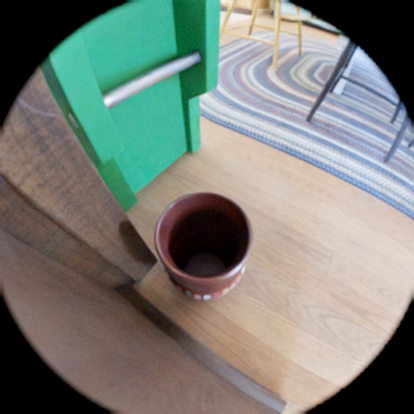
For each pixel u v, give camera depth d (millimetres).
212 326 462
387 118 969
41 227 213
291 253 560
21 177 160
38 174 174
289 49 1493
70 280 219
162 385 140
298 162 756
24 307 94
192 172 727
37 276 150
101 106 314
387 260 540
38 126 153
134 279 476
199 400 157
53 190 196
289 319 467
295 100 1008
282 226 607
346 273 525
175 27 430
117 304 300
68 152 191
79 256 292
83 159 211
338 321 459
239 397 255
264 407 273
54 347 86
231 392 258
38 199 185
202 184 696
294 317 469
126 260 399
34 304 107
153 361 180
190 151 775
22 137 144
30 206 190
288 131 853
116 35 341
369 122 926
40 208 192
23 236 196
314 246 571
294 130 857
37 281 141
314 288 506
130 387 106
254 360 421
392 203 647
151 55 434
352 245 570
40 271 165
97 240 295
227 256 499
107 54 352
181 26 419
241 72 1185
